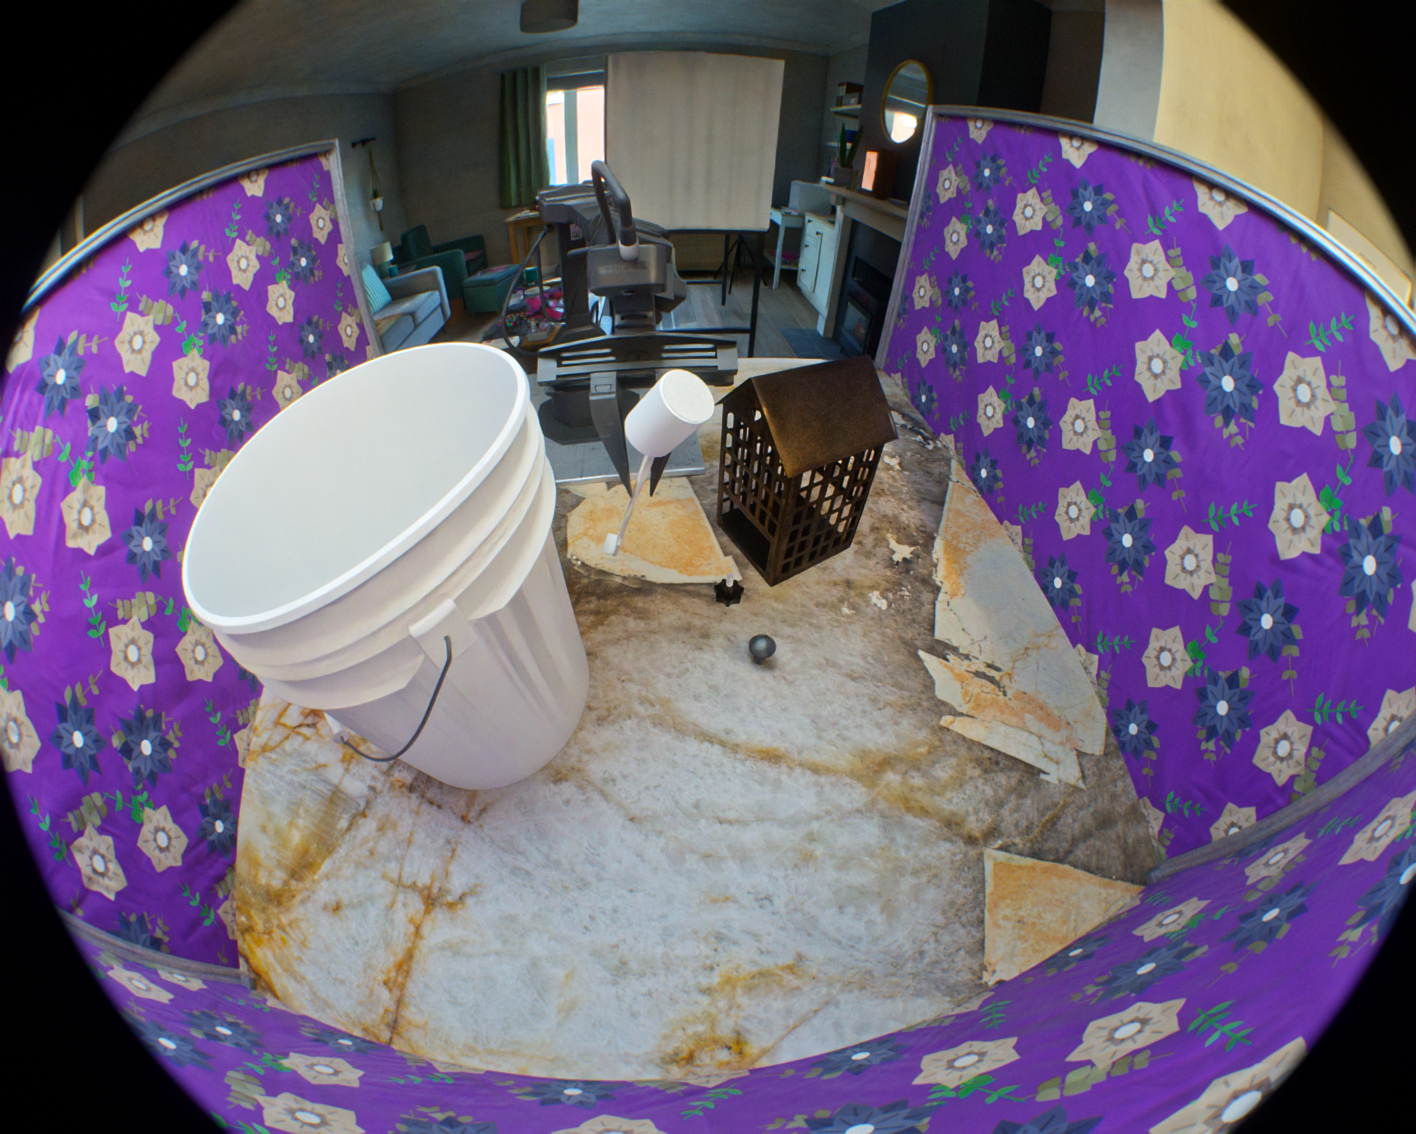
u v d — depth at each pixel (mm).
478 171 2948
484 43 1616
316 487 341
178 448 284
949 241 713
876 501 762
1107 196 339
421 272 2569
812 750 494
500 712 340
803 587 638
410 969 286
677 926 366
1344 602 152
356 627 194
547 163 3007
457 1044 241
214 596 192
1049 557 636
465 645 251
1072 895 364
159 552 261
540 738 420
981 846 418
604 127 1511
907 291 908
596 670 541
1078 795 446
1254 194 120
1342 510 150
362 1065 145
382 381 341
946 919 367
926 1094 152
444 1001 272
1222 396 288
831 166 2786
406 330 2316
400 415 374
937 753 492
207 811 267
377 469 395
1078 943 310
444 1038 242
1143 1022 104
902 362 999
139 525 222
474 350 328
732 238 3715
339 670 195
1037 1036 168
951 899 381
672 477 768
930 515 750
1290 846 137
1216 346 276
